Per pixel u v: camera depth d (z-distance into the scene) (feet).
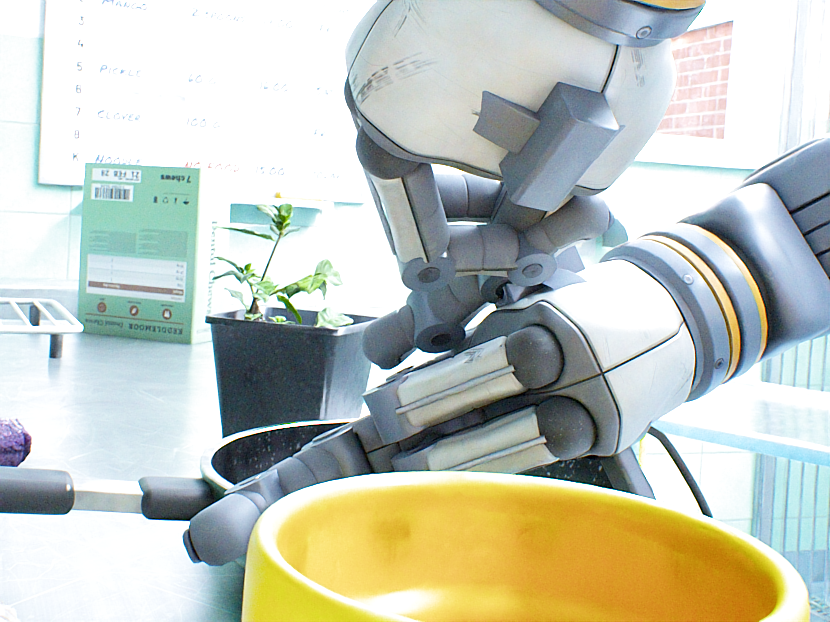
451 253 1.091
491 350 1.085
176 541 1.638
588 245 9.797
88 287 3.961
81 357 3.378
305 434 1.848
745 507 10.602
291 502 0.735
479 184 1.154
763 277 1.219
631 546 0.798
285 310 2.436
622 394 1.054
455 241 1.093
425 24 0.893
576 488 0.828
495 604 0.826
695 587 0.754
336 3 8.778
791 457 5.061
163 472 2.036
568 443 1.055
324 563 0.769
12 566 1.498
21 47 7.988
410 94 0.912
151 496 1.426
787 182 1.304
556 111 0.885
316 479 1.169
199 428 2.437
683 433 5.403
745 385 6.973
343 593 0.785
